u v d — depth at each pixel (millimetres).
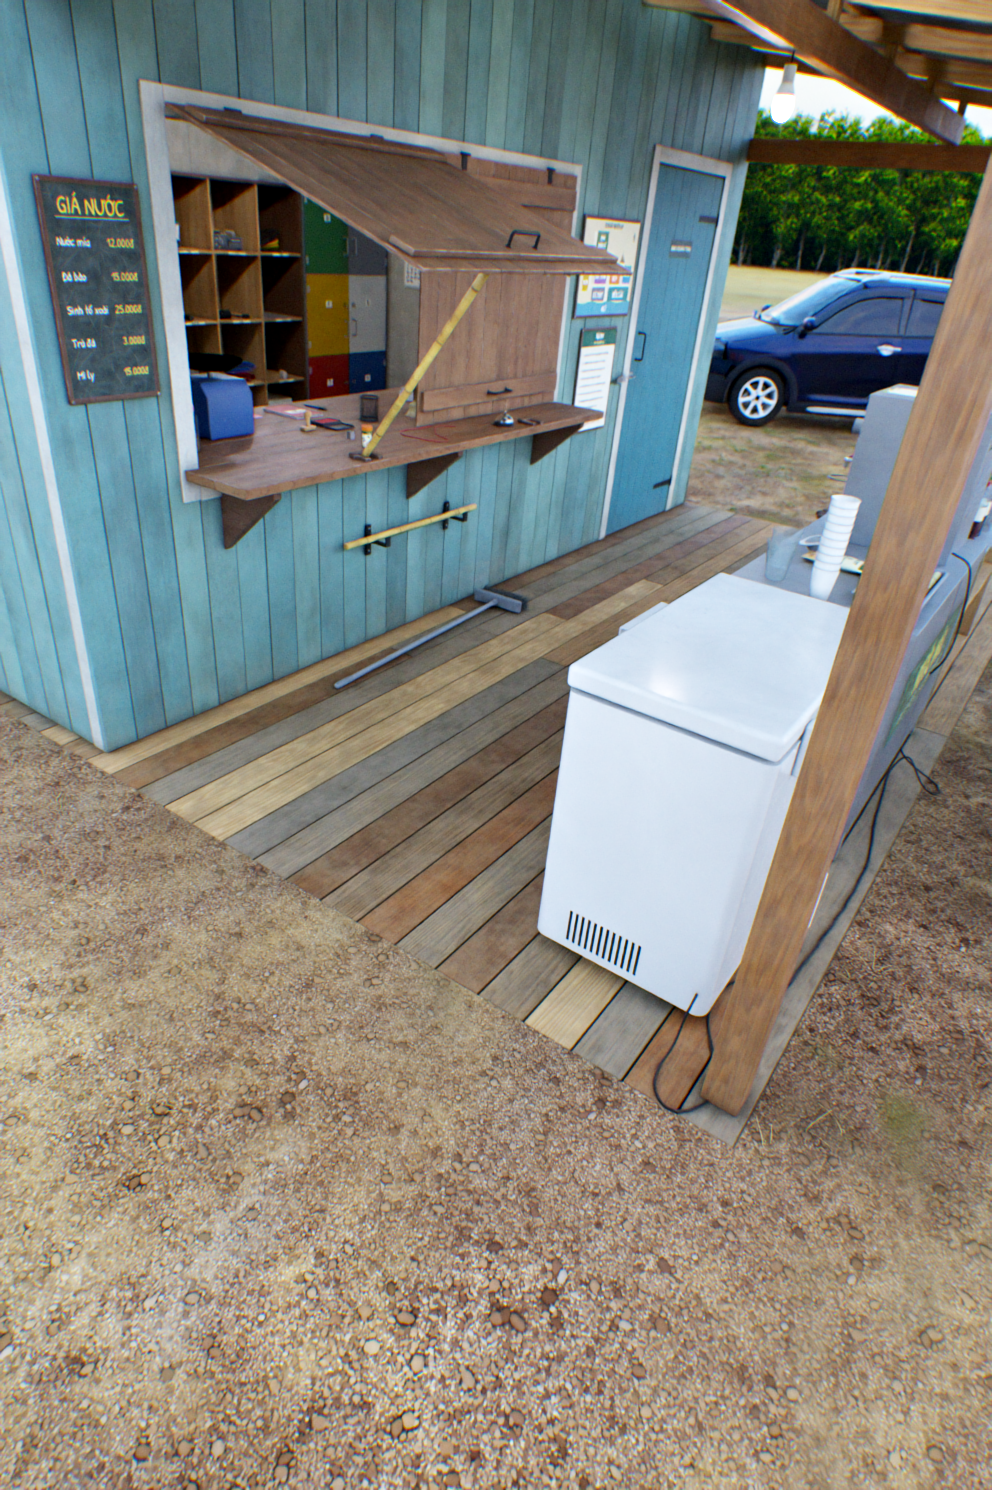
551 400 4664
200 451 3216
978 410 1235
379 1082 2054
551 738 3496
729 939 2124
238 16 2588
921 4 2954
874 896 2794
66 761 3089
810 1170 1945
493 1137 1954
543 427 4160
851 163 5238
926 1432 1528
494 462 4481
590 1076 2115
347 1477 1410
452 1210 1803
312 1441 1448
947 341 1224
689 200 5162
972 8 2885
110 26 2319
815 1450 1492
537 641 4300
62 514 2713
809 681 2066
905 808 3258
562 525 5299
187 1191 1793
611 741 2060
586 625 4522
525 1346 1595
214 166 6282
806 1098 2109
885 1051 2253
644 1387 1554
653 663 2084
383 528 3949
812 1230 1827
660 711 1949
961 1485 1466
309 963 2358
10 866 2596
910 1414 1550
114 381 2661
